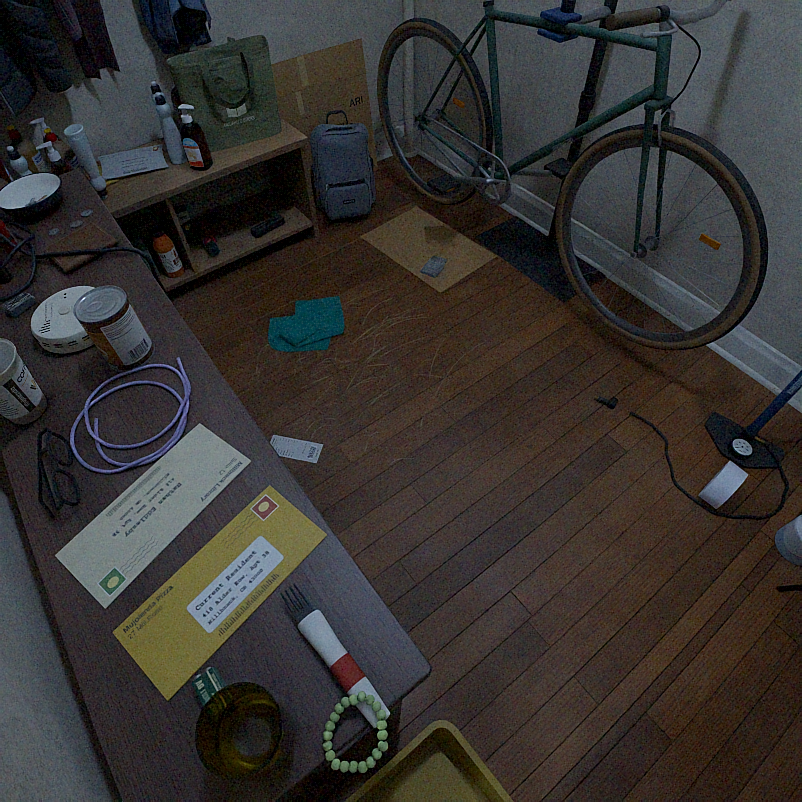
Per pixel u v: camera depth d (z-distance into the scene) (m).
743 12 1.272
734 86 1.386
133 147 1.915
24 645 0.560
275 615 0.570
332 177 2.182
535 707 1.195
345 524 1.478
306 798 1.095
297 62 2.076
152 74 1.790
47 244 0.979
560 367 1.808
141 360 0.780
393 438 1.646
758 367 1.745
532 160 1.691
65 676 0.606
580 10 1.627
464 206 2.388
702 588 1.349
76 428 0.721
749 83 1.351
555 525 1.465
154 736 0.499
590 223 2.057
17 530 0.720
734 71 1.365
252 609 0.572
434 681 1.234
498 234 2.249
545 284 2.055
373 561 1.413
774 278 1.571
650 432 1.645
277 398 1.746
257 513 0.640
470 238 2.244
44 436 0.714
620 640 1.279
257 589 0.585
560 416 1.686
